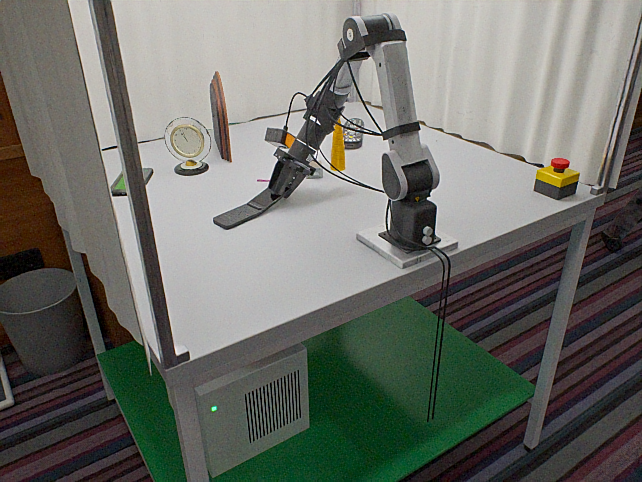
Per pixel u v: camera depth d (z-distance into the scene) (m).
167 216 1.252
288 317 0.922
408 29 1.744
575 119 1.365
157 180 1.431
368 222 1.211
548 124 1.435
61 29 0.643
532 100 1.461
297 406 1.490
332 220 1.222
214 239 1.156
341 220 1.221
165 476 1.427
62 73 0.701
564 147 1.405
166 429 1.560
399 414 1.593
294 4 1.797
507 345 2.189
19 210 2.083
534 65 1.424
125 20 1.536
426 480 1.667
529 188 1.352
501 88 1.525
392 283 1.023
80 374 2.087
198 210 1.276
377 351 1.829
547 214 1.231
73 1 1.453
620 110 1.225
